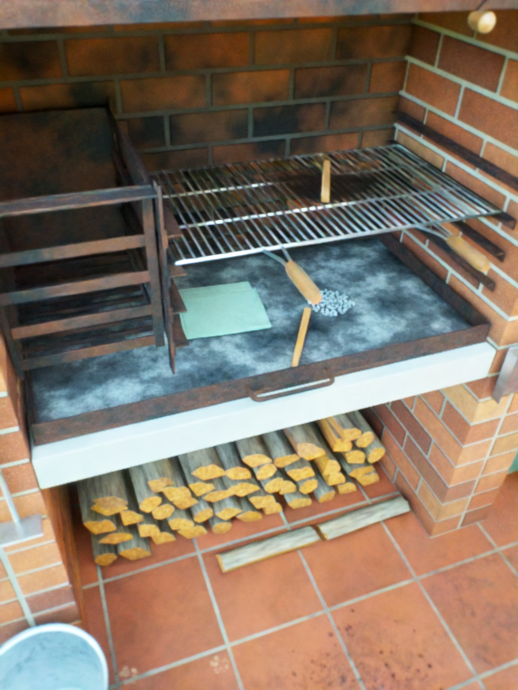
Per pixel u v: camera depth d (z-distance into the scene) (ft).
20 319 4.111
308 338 4.576
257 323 4.672
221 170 4.613
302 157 4.937
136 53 4.215
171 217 3.449
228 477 5.942
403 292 5.123
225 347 4.462
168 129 4.632
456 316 4.859
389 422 6.531
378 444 6.307
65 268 4.995
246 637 5.361
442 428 5.547
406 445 6.265
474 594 5.735
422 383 4.535
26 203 2.982
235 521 6.316
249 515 6.229
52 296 3.450
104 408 3.732
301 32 4.528
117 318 3.697
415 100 4.990
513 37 3.858
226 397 4.033
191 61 4.377
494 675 5.152
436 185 4.508
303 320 4.673
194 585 5.735
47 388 4.059
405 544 6.149
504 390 4.643
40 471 3.705
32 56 4.008
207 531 6.185
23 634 4.504
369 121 5.185
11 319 3.666
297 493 6.374
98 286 3.516
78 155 4.434
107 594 5.640
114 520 5.673
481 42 4.154
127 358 4.331
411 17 4.756
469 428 5.154
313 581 5.806
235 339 4.542
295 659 5.215
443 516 5.984
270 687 5.029
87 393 4.030
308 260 5.512
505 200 4.224
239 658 5.209
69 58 4.088
